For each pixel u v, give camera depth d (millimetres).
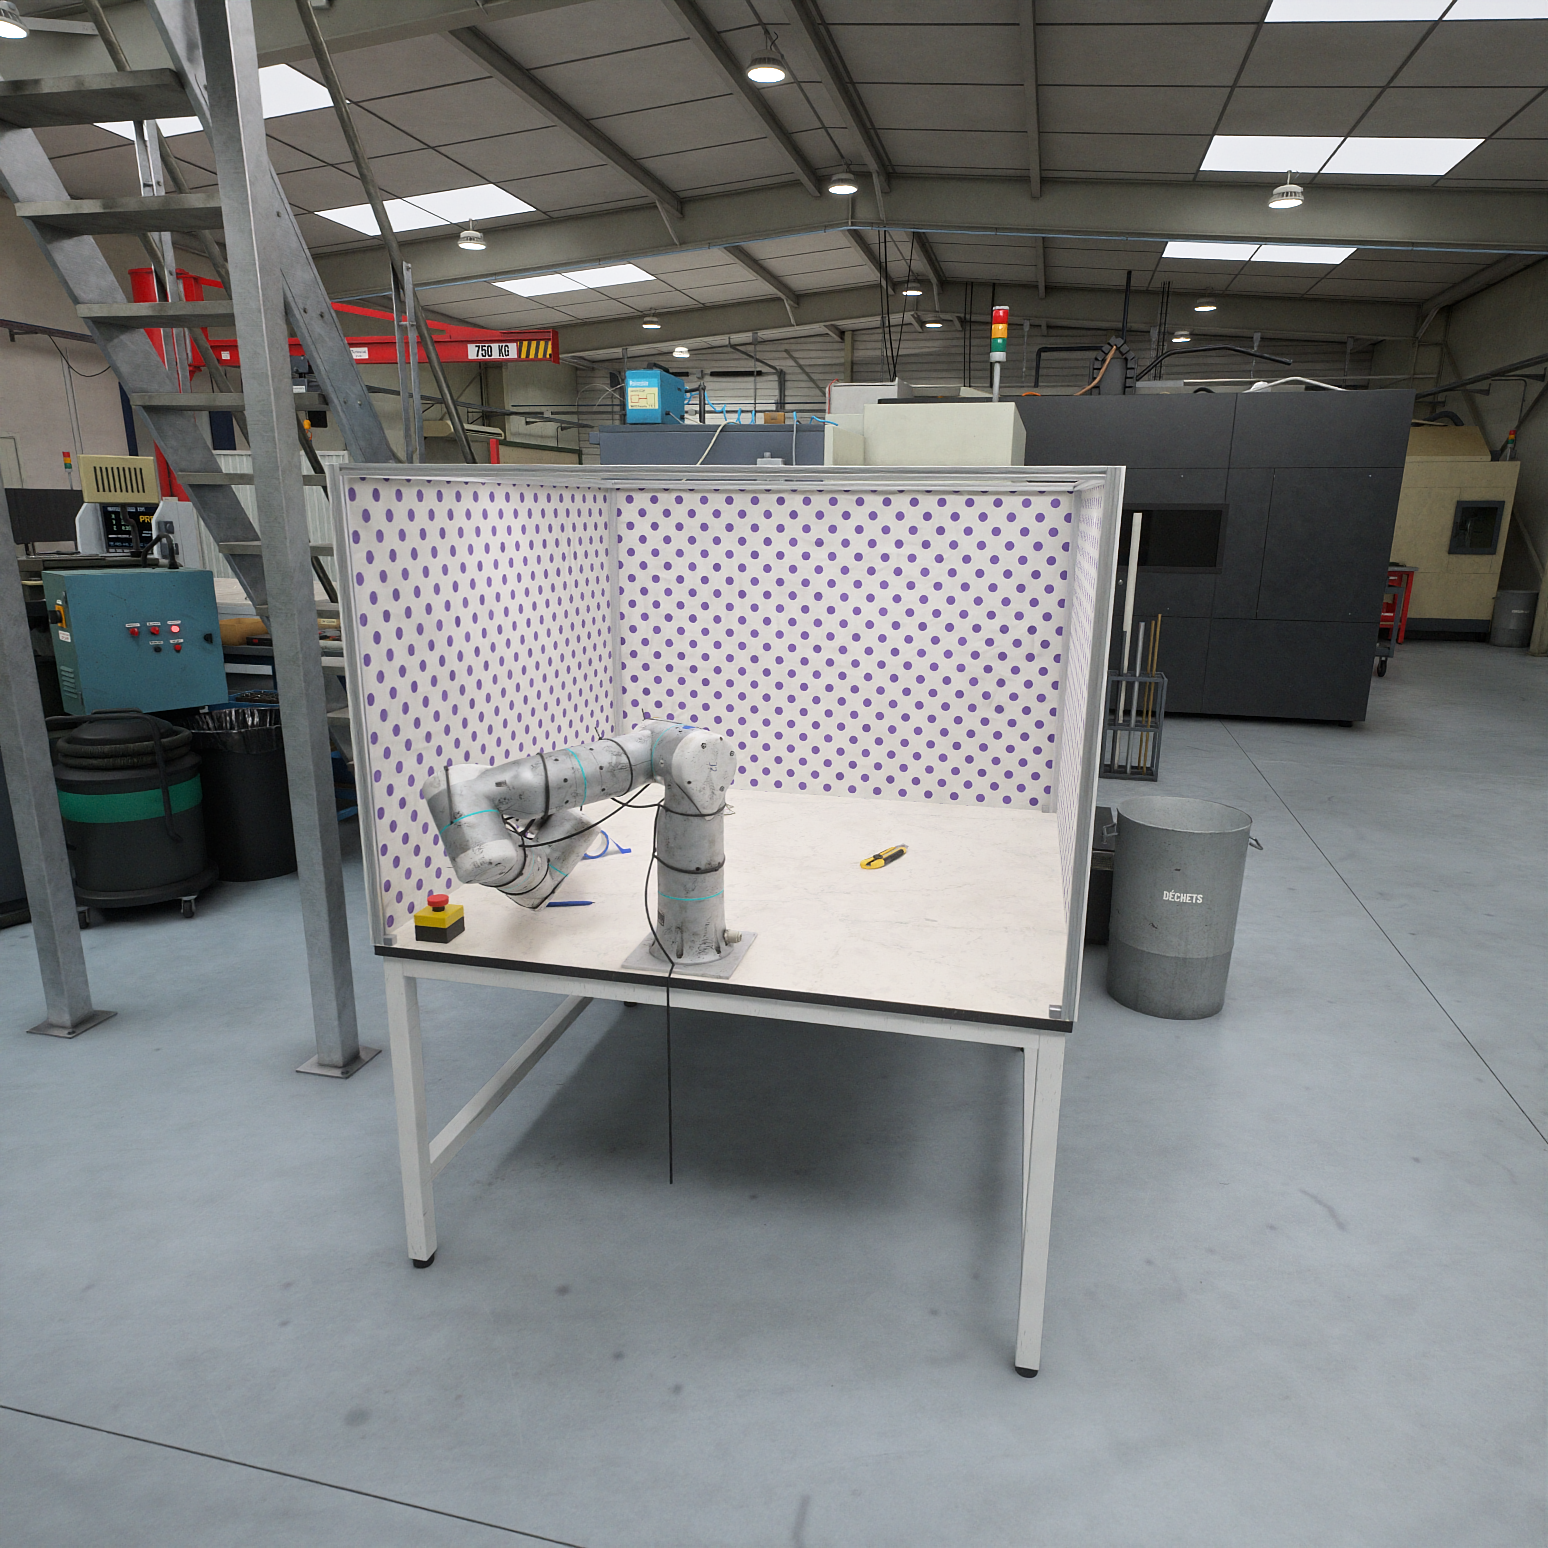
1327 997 3472
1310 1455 1804
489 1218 2363
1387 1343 2046
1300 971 3663
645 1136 2670
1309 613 7554
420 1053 2121
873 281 17609
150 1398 1895
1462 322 15532
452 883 2299
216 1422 1846
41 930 3107
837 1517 1681
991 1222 2366
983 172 11590
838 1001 1840
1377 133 9480
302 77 8749
